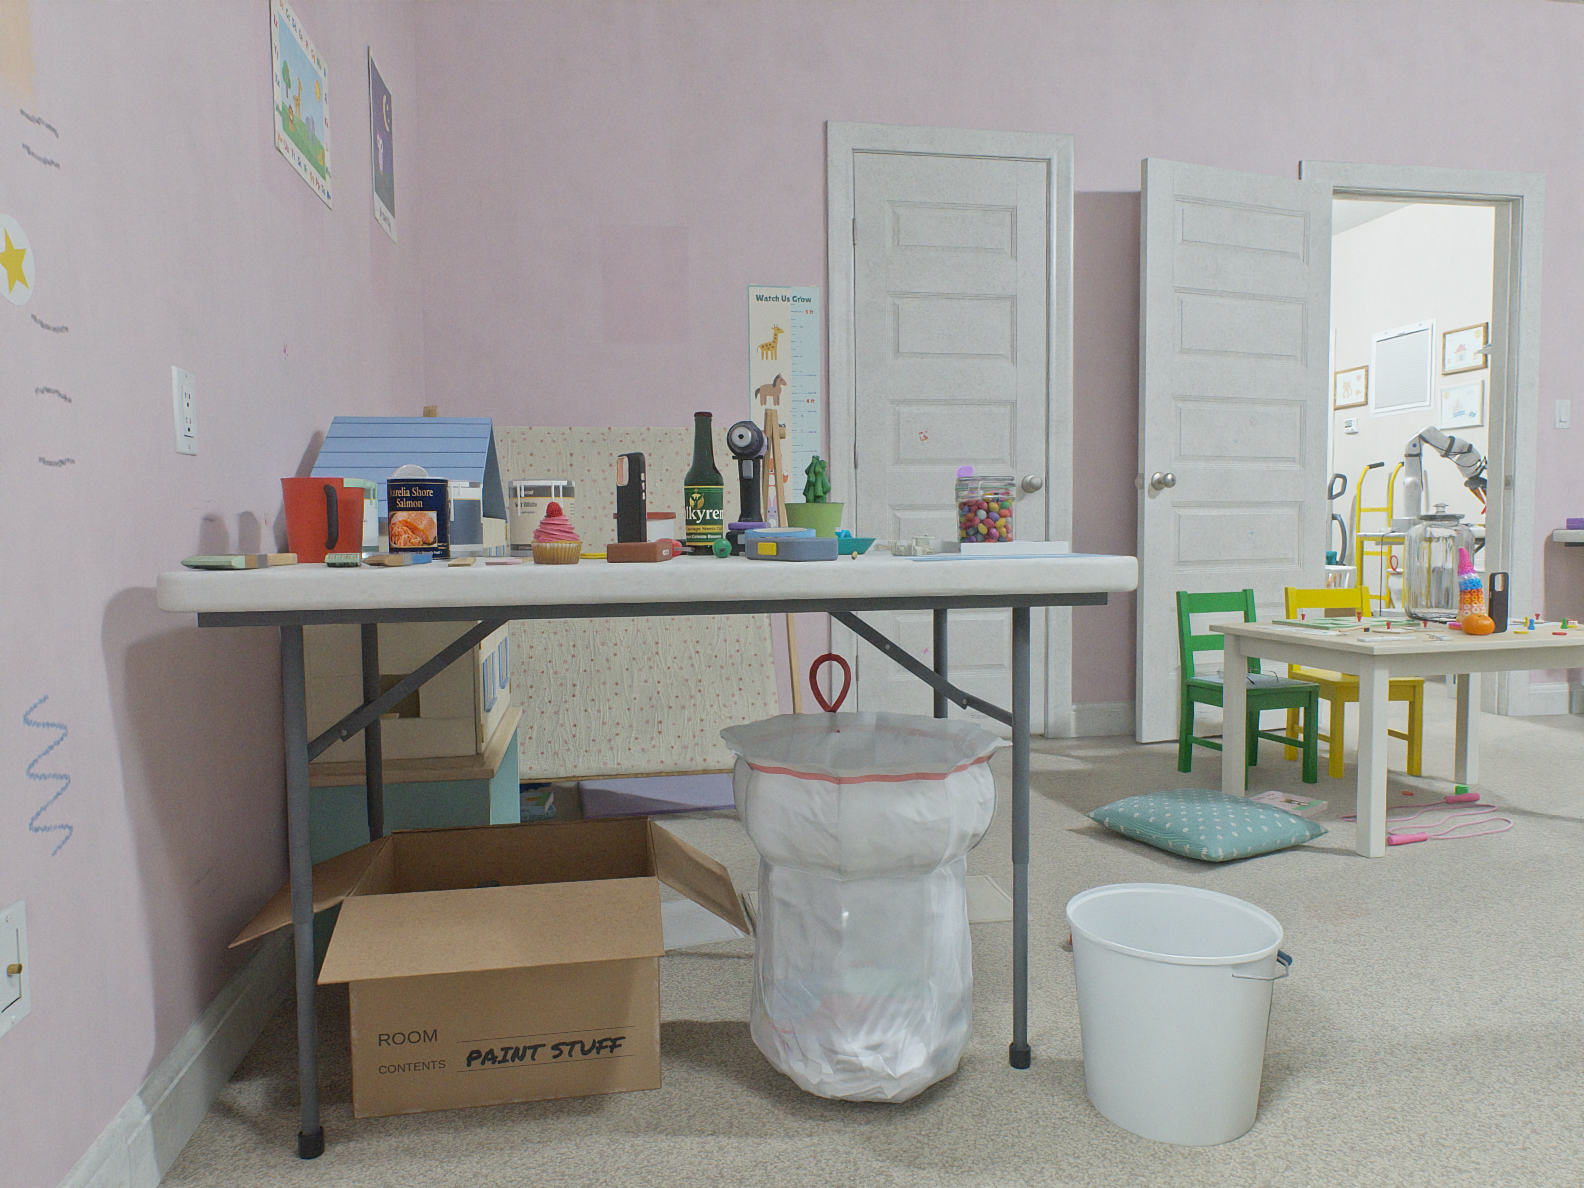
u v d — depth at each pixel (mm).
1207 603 3370
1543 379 4204
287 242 1956
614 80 3524
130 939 1256
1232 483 3835
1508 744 3718
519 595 1268
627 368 3585
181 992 1402
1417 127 4045
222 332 1607
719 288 3623
